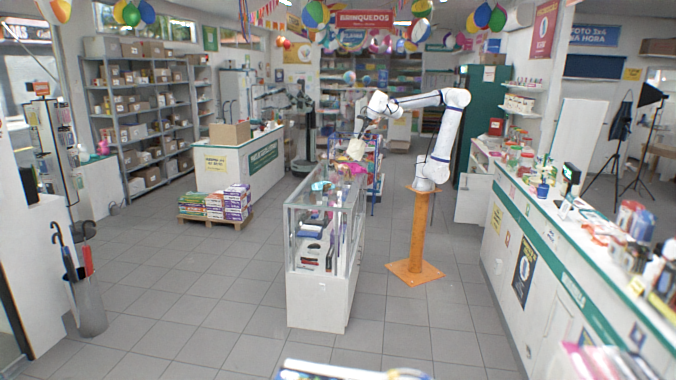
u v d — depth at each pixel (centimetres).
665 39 554.4
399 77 997.7
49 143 348.0
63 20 268.9
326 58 1022.7
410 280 323.3
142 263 342.5
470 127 530.0
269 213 467.9
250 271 334.7
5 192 198.7
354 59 1010.5
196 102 620.5
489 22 378.8
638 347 118.8
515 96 438.3
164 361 228.3
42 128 342.7
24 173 234.8
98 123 468.3
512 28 477.3
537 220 218.0
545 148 392.2
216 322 266.1
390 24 468.7
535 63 417.7
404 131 844.6
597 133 289.5
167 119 596.8
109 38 430.4
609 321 137.1
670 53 559.1
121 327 256.7
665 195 569.5
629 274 133.2
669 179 647.0
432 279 325.4
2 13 335.7
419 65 1011.5
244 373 221.7
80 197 421.7
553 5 369.6
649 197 558.2
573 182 196.5
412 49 704.8
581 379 88.0
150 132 525.3
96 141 463.4
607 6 515.7
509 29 490.6
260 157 511.5
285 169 651.4
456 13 660.8
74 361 224.0
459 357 237.5
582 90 625.7
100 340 243.2
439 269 344.4
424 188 303.1
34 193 242.9
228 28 809.2
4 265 200.5
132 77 476.9
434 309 286.2
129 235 398.2
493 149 449.9
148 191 539.0
